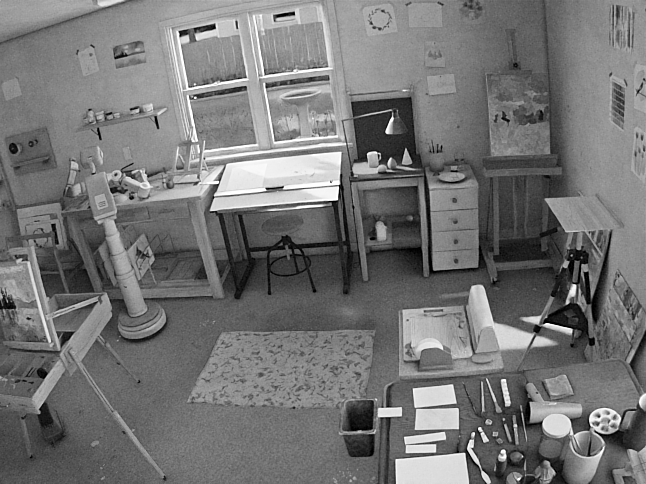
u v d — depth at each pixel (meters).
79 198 4.068
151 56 3.878
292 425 2.815
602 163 2.765
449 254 3.933
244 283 4.221
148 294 4.198
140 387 3.236
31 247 2.085
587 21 2.607
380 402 2.891
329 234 4.481
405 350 2.128
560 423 1.422
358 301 3.848
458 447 1.593
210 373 3.306
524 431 1.608
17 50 3.909
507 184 4.092
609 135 2.593
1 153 4.426
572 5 2.794
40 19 2.941
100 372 3.413
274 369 3.277
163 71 3.934
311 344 3.463
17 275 2.116
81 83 4.028
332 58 3.775
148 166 4.350
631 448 1.399
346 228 4.231
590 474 1.318
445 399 1.822
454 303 3.649
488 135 3.921
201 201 3.794
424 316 2.318
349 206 4.340
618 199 2.570
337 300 3.897
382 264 4.277
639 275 2.336
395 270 4.166
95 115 4.162
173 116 4.113
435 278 3.978
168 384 3.244
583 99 2.939
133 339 3.690
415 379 1.961
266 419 2.880
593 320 3.074
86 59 3.919
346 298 3.905
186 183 3.961
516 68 3.362
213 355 3.477
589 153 2.976
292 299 3.990
